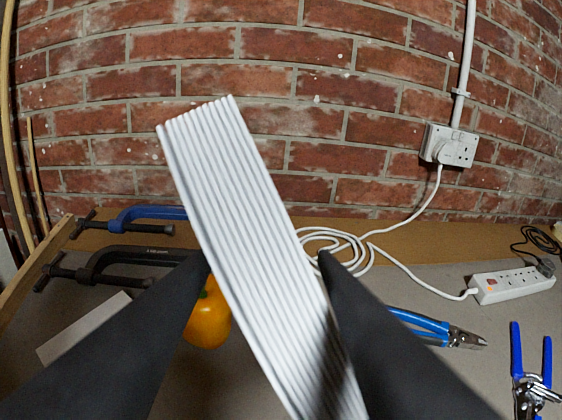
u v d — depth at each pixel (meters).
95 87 0.482
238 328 0.378
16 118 0.480
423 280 0.487
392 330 0.051
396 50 0.485
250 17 0.447
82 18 0.400
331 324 0.080
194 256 0.088
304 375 0.077
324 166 0.609
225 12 0.438
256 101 0.534
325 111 0.548
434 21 0.446
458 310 0.417
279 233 0.086
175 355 0.325
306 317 0.080
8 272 0.576
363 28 0.462
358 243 0.566
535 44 0.439
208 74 0.499
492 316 0.397
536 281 0.429
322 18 0.452
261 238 0.082
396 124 0.564
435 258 0.550
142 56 0.465
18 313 0.307
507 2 0.395
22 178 0.562
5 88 0.385
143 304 0.054
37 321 0.309
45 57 0.425
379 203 0.660
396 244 0.588
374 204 0.660
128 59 0.466
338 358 0.080
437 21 0.445
